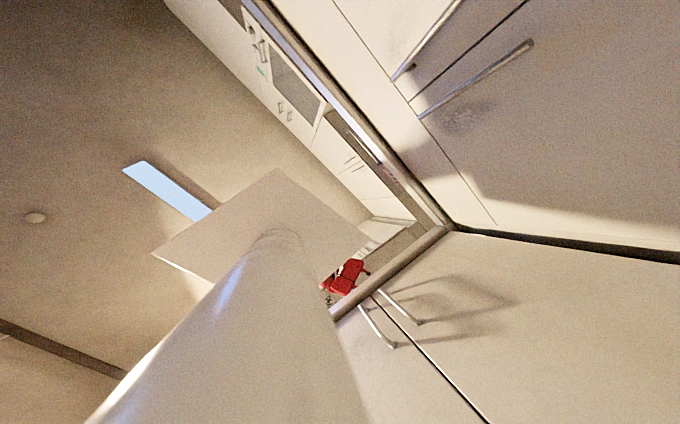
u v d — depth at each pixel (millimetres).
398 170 549
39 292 1378
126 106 1450
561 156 274
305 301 118
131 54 1437
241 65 1295
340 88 480
